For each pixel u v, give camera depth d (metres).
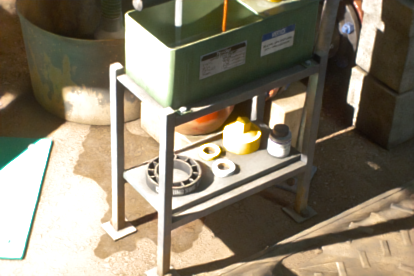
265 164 2.583
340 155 2.965
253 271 2.551
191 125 2.783
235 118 3.088
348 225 2.711
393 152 2.990
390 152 2.989
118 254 2.584
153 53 2.198
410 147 3.014
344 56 3.038
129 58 2.301
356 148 2.997
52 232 2.639
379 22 2.855
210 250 2.612
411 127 3.008
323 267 2.576
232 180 2.524
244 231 2.677
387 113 2.933
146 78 2.265
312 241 2.653
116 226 2.633
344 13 2.972
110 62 2.863
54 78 2.938
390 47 2.850
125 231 2.643
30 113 3.056
